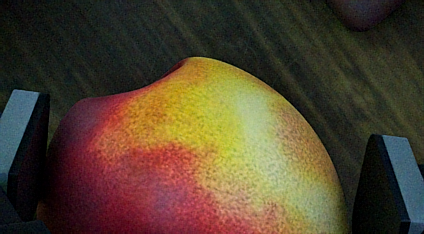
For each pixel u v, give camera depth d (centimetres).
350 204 24.9
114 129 19.5
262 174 18.8
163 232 18.5
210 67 20.6
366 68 24.3
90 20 25.2
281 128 19.7
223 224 18.4
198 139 19.0
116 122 19.6
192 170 18.7
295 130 19.9
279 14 24.4
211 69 20.5
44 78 25.6
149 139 19.1
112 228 18.9
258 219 18.6
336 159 24.8
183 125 19.1
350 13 22.8
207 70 20.4
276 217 18.7
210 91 19.8
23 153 17.6
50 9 25.3
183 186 18.6
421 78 24.2
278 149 19.3
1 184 17.0
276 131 19.5
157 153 18.9
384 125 24.5
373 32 24.2
